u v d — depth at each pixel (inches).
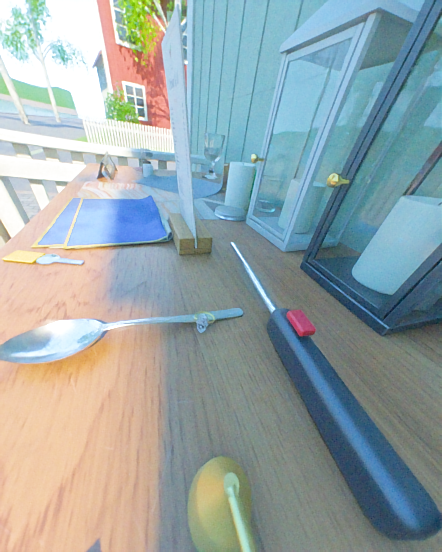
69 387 5.23
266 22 22.44
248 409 5.26
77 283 8.47
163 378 5.66
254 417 5.13
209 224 15.68
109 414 4.84
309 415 5.32
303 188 10.98
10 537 3.50
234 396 5.48
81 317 7.07
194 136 50.85
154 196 20.12
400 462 3.84
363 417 4.33
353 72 8.33
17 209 35.25
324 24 8.99
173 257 11.05
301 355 5.53
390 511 3.52
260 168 14.12
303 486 4.26
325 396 4.71
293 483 4.27
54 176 34.06
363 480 3.90
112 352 6.13
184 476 4.15
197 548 3.51
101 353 6.06
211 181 30.17
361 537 3.88
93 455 4.26
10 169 32.19
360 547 3.80
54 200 16.07
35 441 4.38
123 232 12.47
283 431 4.96
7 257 9.19
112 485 3.97
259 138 25.13
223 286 9.44
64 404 4.93
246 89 26.90
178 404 5.17
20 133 30.71
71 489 3.90
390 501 3.53
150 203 17.13
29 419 4.66
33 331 5.95
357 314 8.67
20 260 9.14
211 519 3.10
